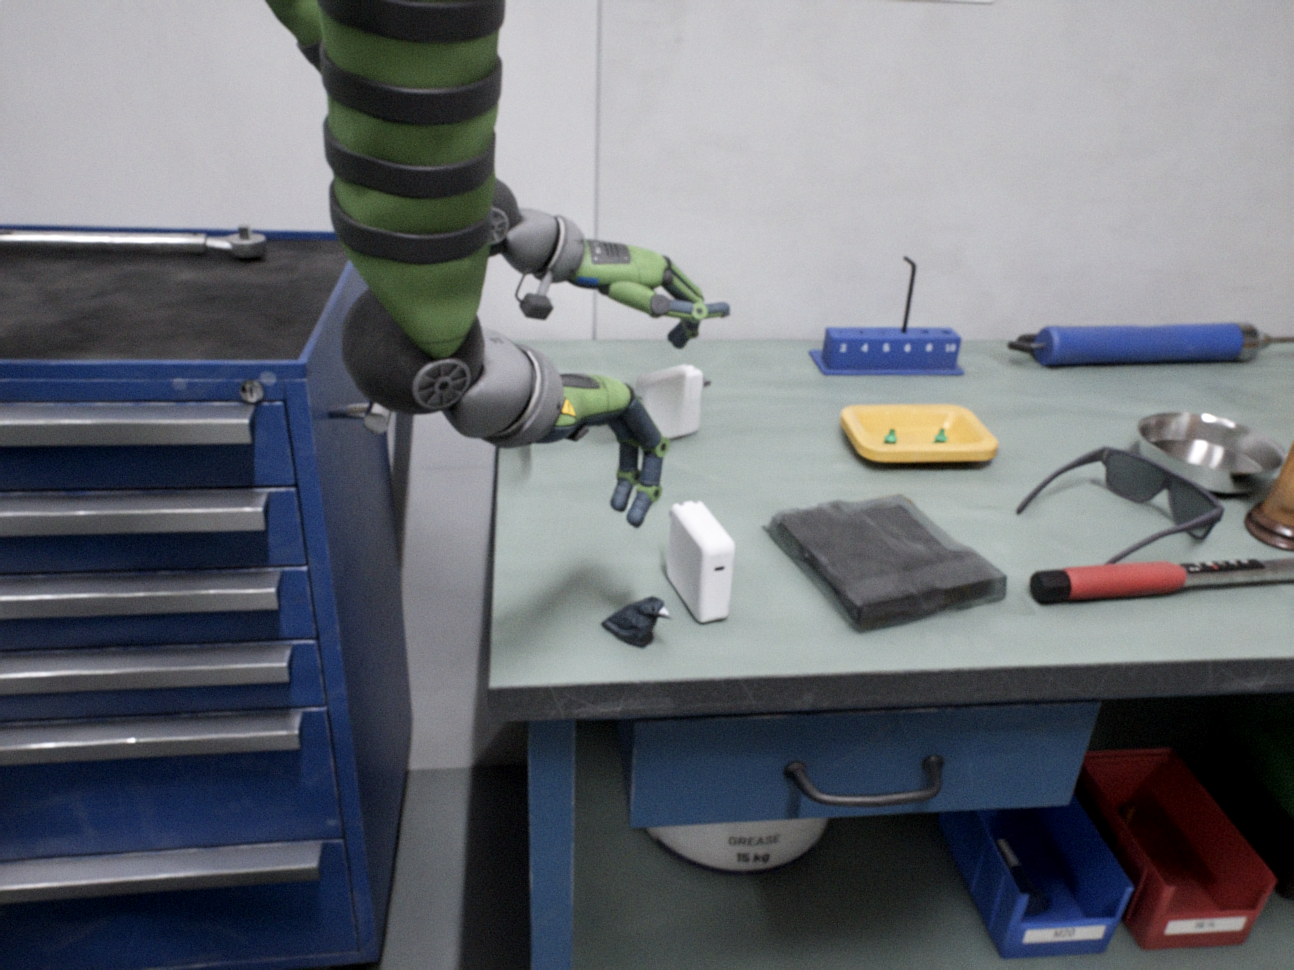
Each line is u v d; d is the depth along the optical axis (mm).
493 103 463
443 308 513
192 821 1190
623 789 1541
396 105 433
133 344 989
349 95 438
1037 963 1315
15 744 1072
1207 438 1202
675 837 1408
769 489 1081
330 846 1235
